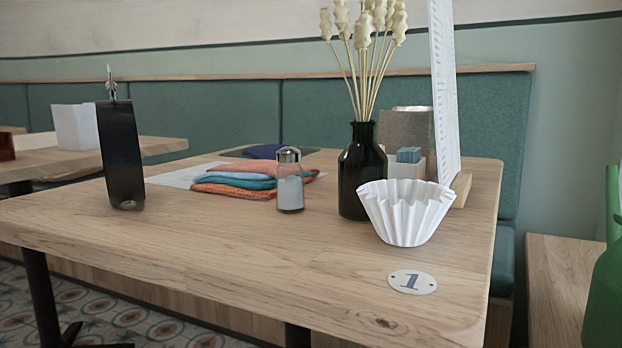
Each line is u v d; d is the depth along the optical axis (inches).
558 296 31.38
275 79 60.28
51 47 86.09
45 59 88.00
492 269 36.53
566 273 35.12
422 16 50.47
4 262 82.04
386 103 52.27
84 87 80.20
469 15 48.05
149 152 44.21
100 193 24.56
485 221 18.65
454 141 23.99
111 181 19.80
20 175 33.01
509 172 46.79
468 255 14.99
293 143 59.76
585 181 46.45
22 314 63.13
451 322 10.82
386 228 15.30
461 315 11.14
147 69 74.56
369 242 16.26
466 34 48.65
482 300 11.92
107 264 16.40
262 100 61.20
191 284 14.36
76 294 68.67
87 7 78.15
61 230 18.26
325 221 18.84
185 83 67.98
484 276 13.37
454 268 13.95
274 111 60.49
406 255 15.01
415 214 14.79
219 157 36.61
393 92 51.64
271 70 62.36
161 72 73.13
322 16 17.44
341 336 11.86
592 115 44.71
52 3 82.54
